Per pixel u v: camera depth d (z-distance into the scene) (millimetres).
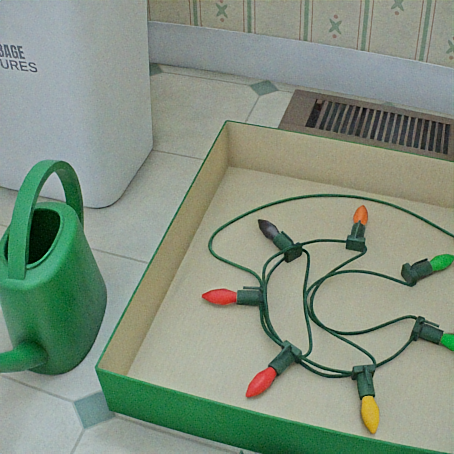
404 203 953
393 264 867
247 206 956
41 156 914
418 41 1058
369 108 1131
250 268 870
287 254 860
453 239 897
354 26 1081
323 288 842
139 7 867
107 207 966
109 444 690
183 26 1189
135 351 768
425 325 767
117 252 900
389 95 1142
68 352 743
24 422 708
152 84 1206
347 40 1104
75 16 728
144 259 890
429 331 761
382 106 1135
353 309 815
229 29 1166
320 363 759
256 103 1151
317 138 934
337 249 890
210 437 687
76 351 754
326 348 774
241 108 1141
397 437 682
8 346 786
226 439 678
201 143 1071
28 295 672
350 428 694
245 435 658
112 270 876
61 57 767
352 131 1184
